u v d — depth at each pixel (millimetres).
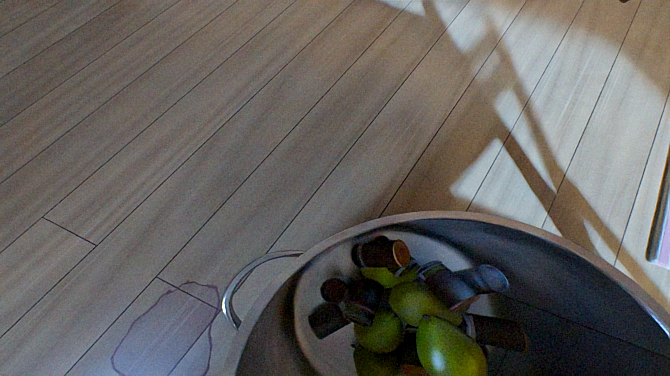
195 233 426
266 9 622
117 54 568
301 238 423
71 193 450
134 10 619
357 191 454
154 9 621
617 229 431
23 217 434
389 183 460
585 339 250
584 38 592
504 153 483
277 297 262
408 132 498
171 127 500
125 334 372
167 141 489
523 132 499
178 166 470
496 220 210
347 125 503
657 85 543
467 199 449
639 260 413
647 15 621
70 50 571
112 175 463
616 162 477
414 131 499
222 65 558
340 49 576
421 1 635
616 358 223
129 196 448
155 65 557
